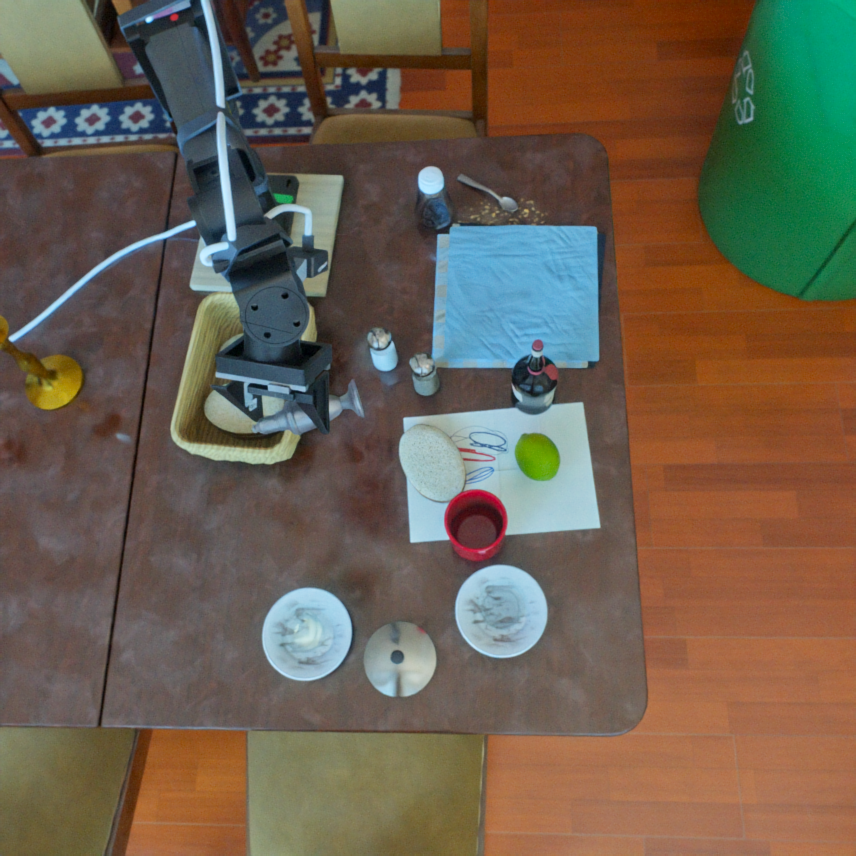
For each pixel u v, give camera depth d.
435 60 1.620
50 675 1.097
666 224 2.106
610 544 1.092
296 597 1.089
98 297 1.287
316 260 0.870
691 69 2.260
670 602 1.794
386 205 1.299
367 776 1.276
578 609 1.068
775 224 1.803
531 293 1.221
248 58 2.272
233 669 1.079
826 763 1.665
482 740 1.321
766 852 1.621
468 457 1.148
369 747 1.291
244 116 2.323
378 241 1.278
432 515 1.125
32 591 1.137
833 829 1.625
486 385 1.183
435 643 1.069
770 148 1.657
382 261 1.265
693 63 2.266
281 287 0.725
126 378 1.235
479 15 1.515
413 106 2.297
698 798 1.663
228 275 0.781
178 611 1.111
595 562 1.086
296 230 1.279
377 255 1.270
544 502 1.118
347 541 1.123
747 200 1.826
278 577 1.115
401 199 1.300
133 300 1.279
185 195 1.337
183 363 1.235
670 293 2.040
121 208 1.340
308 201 1.295
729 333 1.992
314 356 0.846
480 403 1.174
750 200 1.816
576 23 2.347
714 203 1.978
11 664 1.106
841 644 1.737
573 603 1.071
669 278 2.054
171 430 1.127
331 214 1.283
